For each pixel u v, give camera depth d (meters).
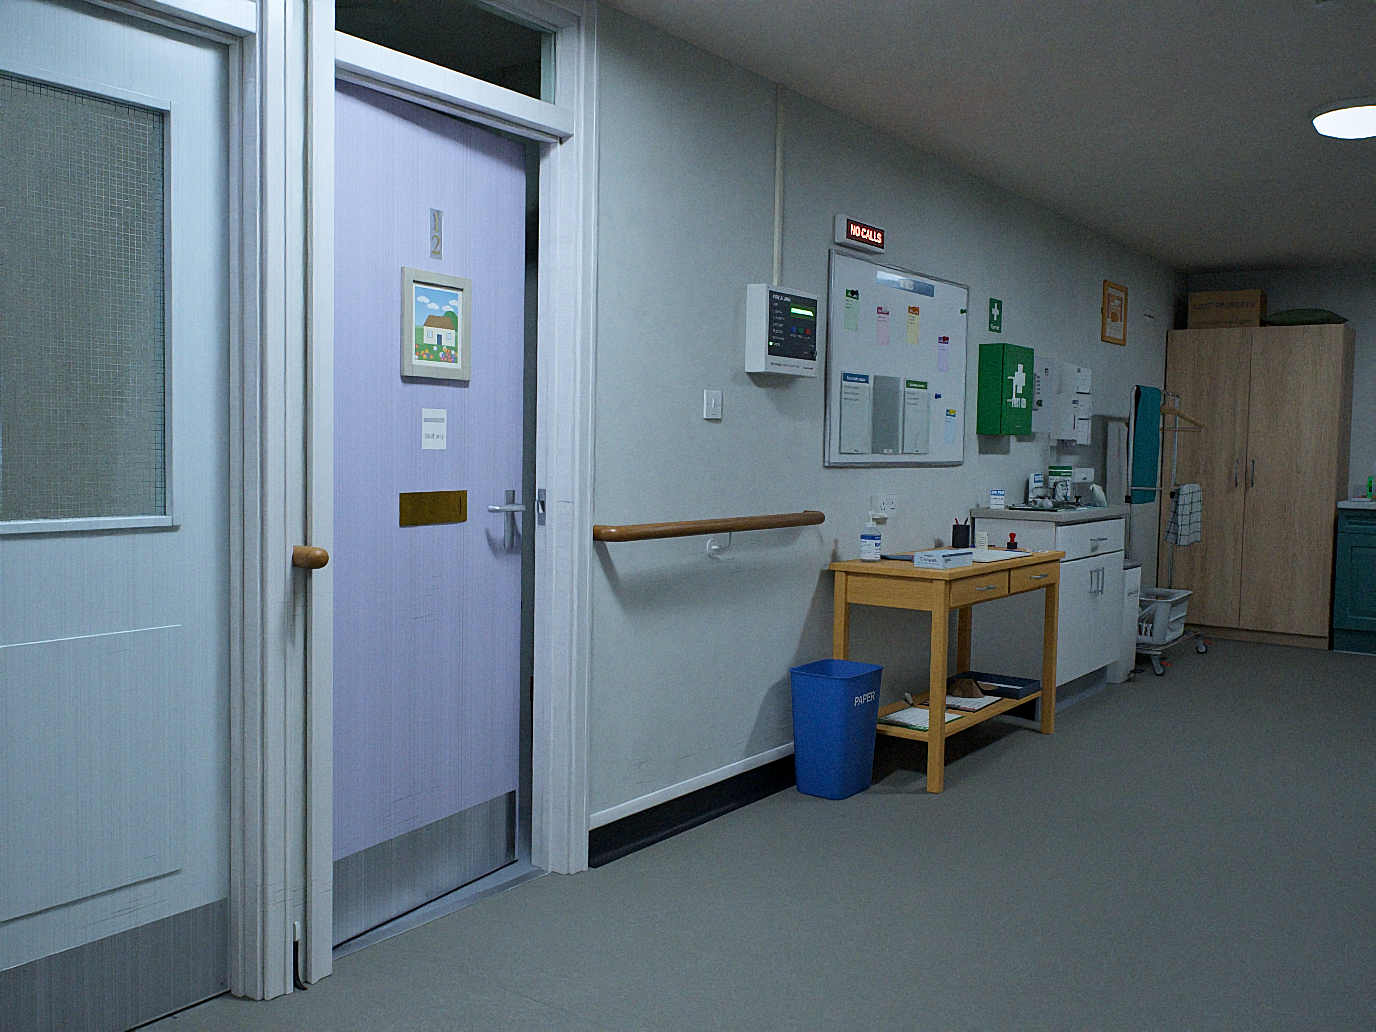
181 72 2.408
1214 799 4.175
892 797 4.127
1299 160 4.934
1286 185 5.402
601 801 3.452
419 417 2.998
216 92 2.471
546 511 3.311
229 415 2.530
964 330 5.274
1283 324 7.522
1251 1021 2.557
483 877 3.307
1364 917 3.141
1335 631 7.306
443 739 3.130
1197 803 4.124
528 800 3.941
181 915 2.495
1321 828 3.876
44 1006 2.277
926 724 4.412
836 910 3.121
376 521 2.884
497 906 3.105
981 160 5.037
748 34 3.530
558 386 3.287
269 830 2.545
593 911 3.084
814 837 3.694
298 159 2.546
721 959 2.813
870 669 4.275
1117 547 5.900
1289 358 7.415
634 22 3.403
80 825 2.313
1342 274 7.676
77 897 2.315
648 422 3.542
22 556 2.207
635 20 3.406
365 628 2.867
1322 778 4.470
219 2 2.380
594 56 3.246
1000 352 5.380
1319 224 6.314
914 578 4.224
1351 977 2.780
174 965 2.488
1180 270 8.032
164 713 2.441
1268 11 3.267
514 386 3.324
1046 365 5.915
